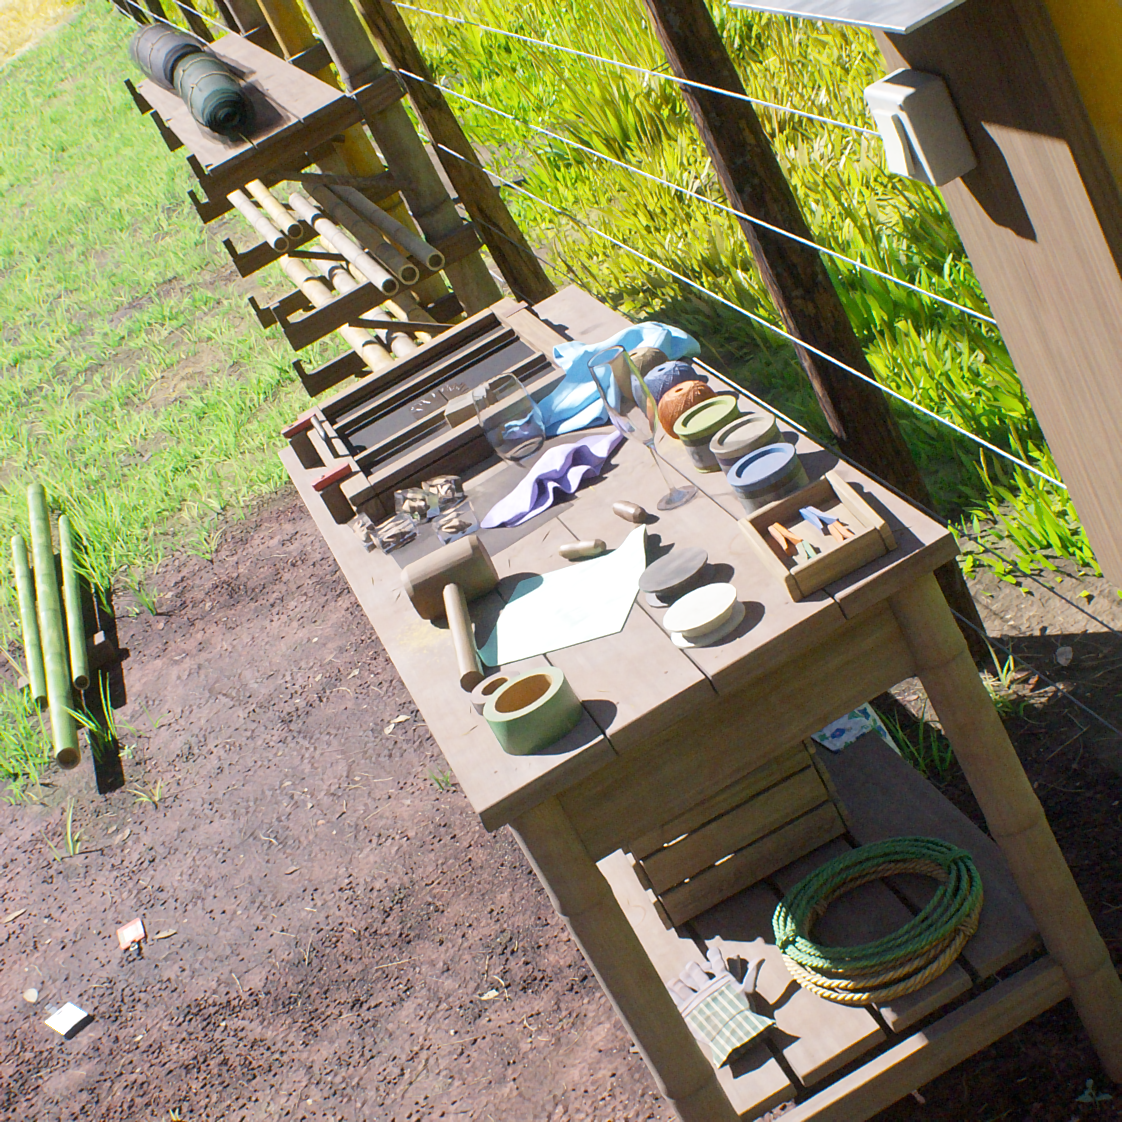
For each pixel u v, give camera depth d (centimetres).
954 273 528.1
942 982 267.0
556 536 287.7
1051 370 161.7
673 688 235.5
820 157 679.6
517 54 1028.4
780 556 249.4
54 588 618.8
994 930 271.0
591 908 242.7
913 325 520.5
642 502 284.1
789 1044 270.4
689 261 645.9
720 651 237.9
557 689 237.0
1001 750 250.9
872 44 747.7
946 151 151.3
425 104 599.6
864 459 360.4
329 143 677.3
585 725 237.6
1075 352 155.0
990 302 166.1
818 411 470.5
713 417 281.7
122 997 410.8
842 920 287.5
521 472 314.3
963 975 266.3
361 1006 368.8
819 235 607.1
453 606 271.9
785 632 235.1
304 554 576.8
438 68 1123.8
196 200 672.1
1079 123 136.5
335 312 489.4
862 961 269.6
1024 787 253.5
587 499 293.9
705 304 595.9
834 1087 262.9
